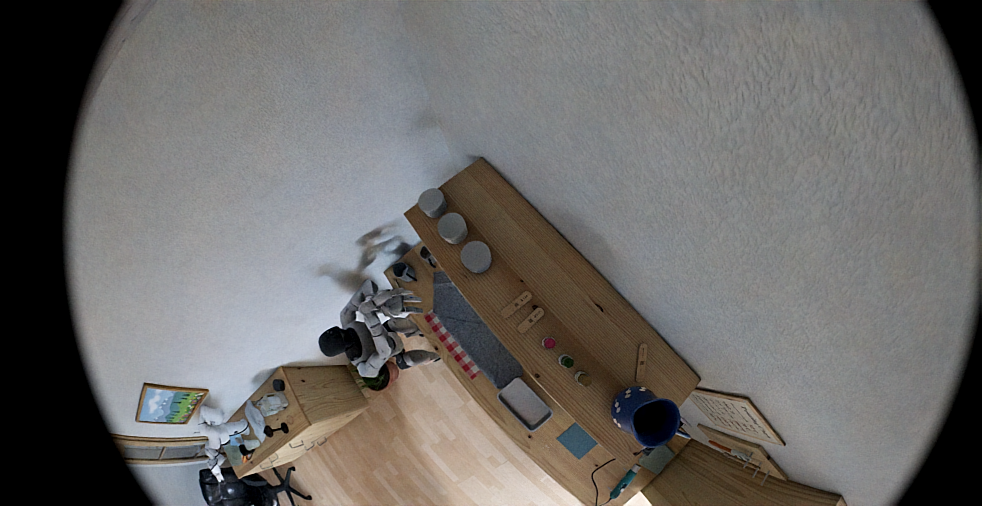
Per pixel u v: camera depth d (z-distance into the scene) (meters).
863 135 0.077
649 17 0.170
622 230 0.441
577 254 0.655
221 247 0.510
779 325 0.238
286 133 0.523
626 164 0.330
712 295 0.335
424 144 0.968
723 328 0.351
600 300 0.608
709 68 0.162
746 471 0.523
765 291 0.240
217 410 0.627
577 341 0.571
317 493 1.280
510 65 0.375
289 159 0.580
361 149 0.769
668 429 0.357
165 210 0.278
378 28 0.516
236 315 0.679
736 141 0.184
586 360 0.553
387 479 1.484
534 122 0.439
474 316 1.255
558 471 0.942
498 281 0.630
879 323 0.095
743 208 0.217
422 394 1.842
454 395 1.850
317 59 0.457
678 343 0.520
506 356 1.180
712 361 0.435
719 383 0.456
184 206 0.337
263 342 0.899
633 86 0.240
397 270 1.289
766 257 0.218
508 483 1.538
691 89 0.190
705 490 0.598
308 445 1.306
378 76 0.628
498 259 0.652
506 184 0.738
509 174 0.703
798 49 0.091
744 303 0.282
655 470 0.890
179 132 0.243
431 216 0.685
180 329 0.417
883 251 0.086
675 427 0.347
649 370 0.536
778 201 0.176
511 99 0.444
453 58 0.497
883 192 0.075
